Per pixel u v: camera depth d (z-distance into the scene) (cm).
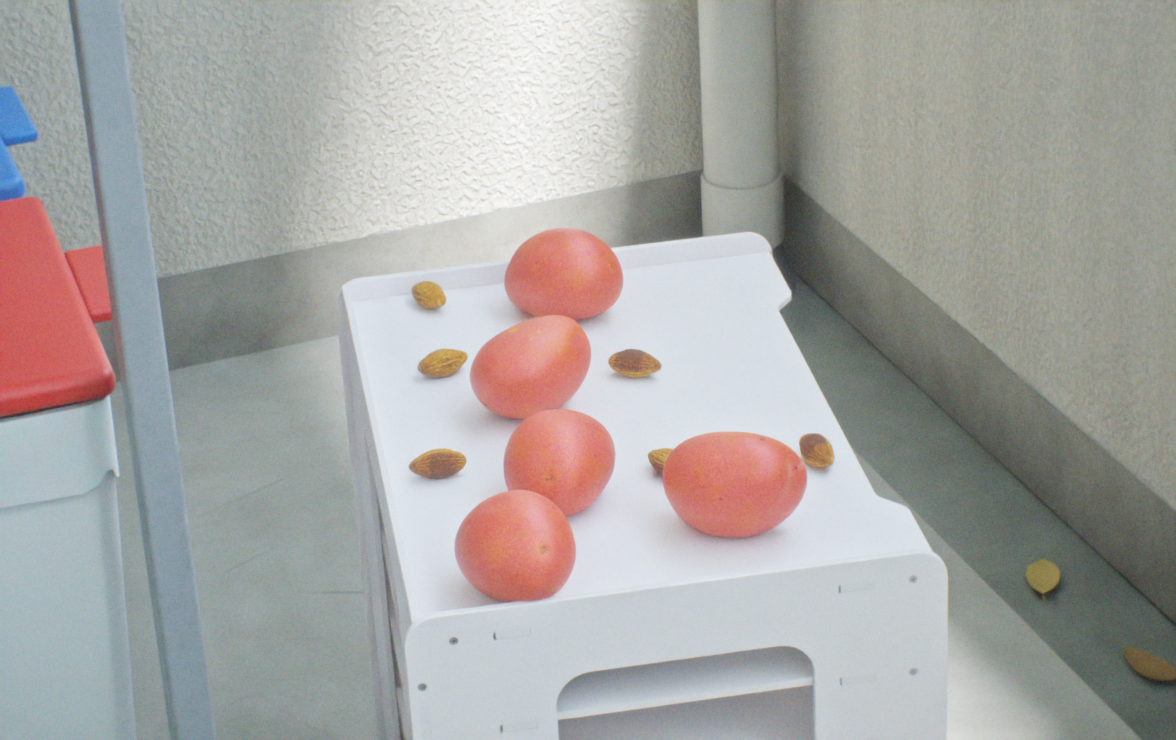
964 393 260.3
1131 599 234.8
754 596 162.4
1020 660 227.0
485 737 163.5
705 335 192.6
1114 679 224.4
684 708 175.0
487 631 160.5
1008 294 247.8
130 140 156.7
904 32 257.3
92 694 176.3
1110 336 231.5
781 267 287.9
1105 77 223.7
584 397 185.5
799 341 280.4
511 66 281.5
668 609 161.8
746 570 165.1
